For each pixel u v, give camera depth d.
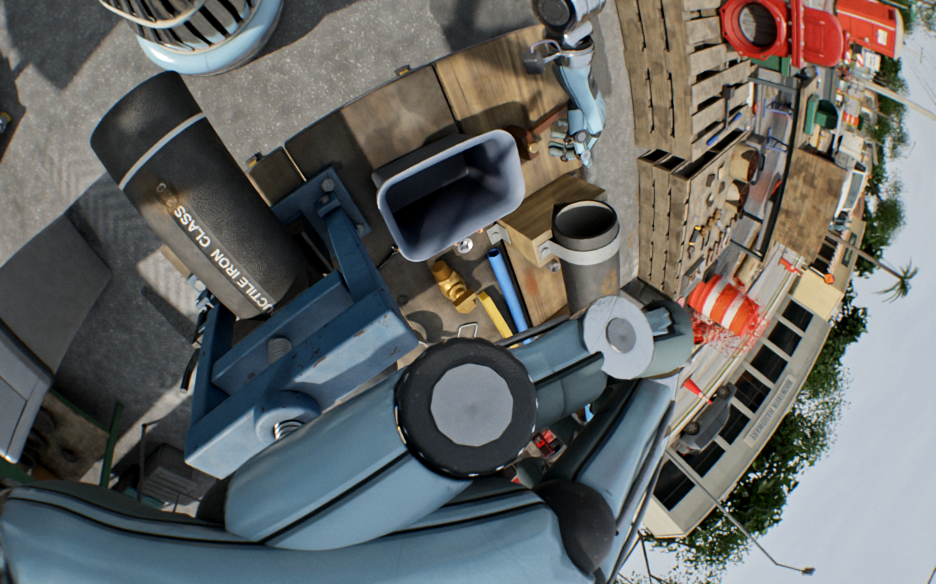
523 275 0.803
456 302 0.629
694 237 2.026
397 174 0.385
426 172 0.543
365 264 0.308
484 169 0.527
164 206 0.220
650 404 0.072
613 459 0.054
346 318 0.255
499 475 1.075
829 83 2.127
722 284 3.460
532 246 0.594
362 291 0.281
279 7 0.640
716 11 1.091
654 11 1.125
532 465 0.133
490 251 0.706
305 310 0.303
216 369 0.290
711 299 3.502
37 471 0.532
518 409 0.051
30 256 0.399
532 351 0.061
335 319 0.260
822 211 1.588
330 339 0.245
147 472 1.134
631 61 1.480
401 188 0.536
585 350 0.061
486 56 0.478
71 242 0.611
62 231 0.570
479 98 0.517
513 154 0.453
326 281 0.318
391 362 0.269
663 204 2.007
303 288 0.326
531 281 0.827
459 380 0.050
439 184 0.566
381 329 0.246
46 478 0.574
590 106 0.394
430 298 0.696
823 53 0.756
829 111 1.293
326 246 0.485
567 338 0.063
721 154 1.777
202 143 0.234
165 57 0.505
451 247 0.655
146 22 0.278
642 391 0.076
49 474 0.610
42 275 0.443
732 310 3.280
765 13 0.909
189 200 0.234
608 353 0.061
